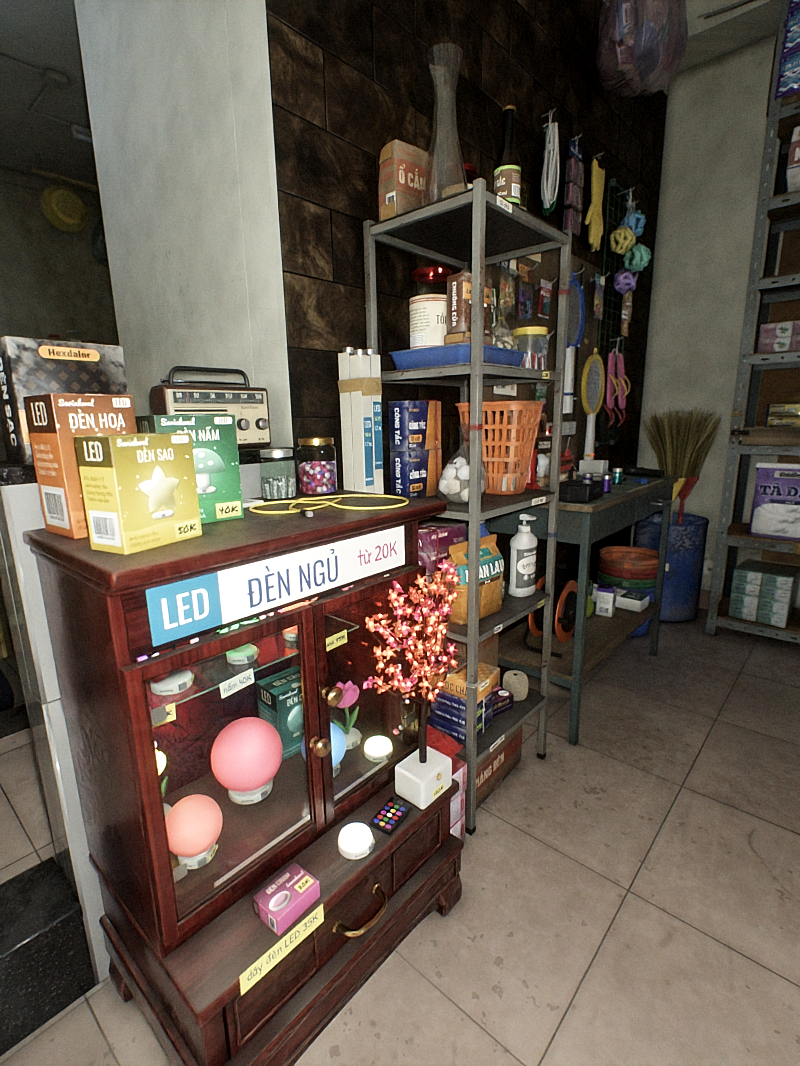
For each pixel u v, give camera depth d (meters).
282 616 0.805
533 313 1.839
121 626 0.644
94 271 4.034
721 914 1.120
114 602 0.634
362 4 1.154
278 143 1.049
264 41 1.012
